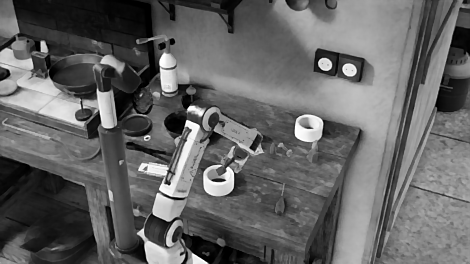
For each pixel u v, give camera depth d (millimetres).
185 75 2555
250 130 1607
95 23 2533
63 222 2934
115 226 1518
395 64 2118
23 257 2914
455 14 2715
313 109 2373
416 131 2759
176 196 1459
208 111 1446
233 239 2027
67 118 2275
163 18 2437
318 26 2163
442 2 2227
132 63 2571
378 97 2220
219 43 2388
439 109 3855
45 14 2628
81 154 2191
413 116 2433
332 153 2197
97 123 2281
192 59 2491
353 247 2699
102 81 1265
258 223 1923
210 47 2418
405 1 1978
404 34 2042
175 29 2442
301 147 2224
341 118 2341
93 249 2955
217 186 1995
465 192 3276
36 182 3111
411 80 2182
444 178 3364
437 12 2167
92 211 2299
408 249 2958
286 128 2314
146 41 2272
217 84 2509
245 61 2383
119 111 2399
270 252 1991
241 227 1937
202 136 1469
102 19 2504
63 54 2588
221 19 2321
